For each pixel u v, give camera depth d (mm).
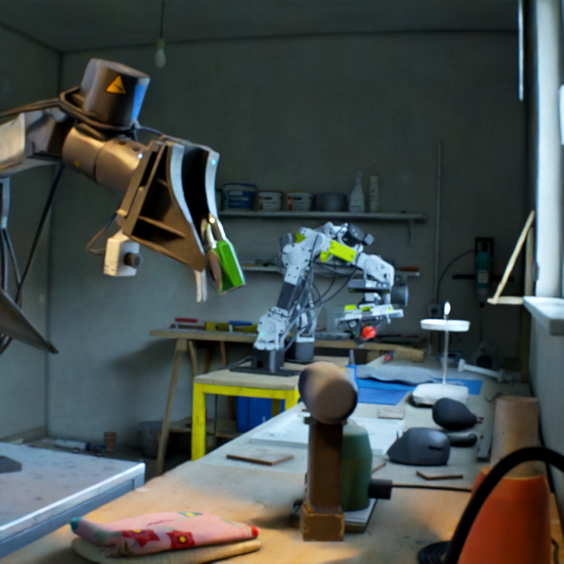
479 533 607
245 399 4280
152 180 744
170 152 734
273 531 972
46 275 5098
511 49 4317
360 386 2477
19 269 4794
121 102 783
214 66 4803
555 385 1461
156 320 4912
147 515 918
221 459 1440
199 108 4830
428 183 4456
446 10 4056
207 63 4815
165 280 4894
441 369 3000
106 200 5005
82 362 5058
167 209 758
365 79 4549
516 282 4325
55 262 5110
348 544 929
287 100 4678
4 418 4672
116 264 798
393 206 4511
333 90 4602
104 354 5013
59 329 5104
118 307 4984
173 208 755
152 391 4923
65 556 838
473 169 4386
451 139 4418
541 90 2570
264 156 4718
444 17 4175
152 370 4922
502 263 4346
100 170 791
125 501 1070
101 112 783
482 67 4364
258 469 1376
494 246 4358
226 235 4785
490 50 4350
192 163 800
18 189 4741
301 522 827
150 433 4657
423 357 3280
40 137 832
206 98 4817
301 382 833
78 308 5063
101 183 803
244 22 4439
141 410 4945
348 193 4582
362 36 4552
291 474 1268
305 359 2845
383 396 2265
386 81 4516
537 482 604
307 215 4450
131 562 784
